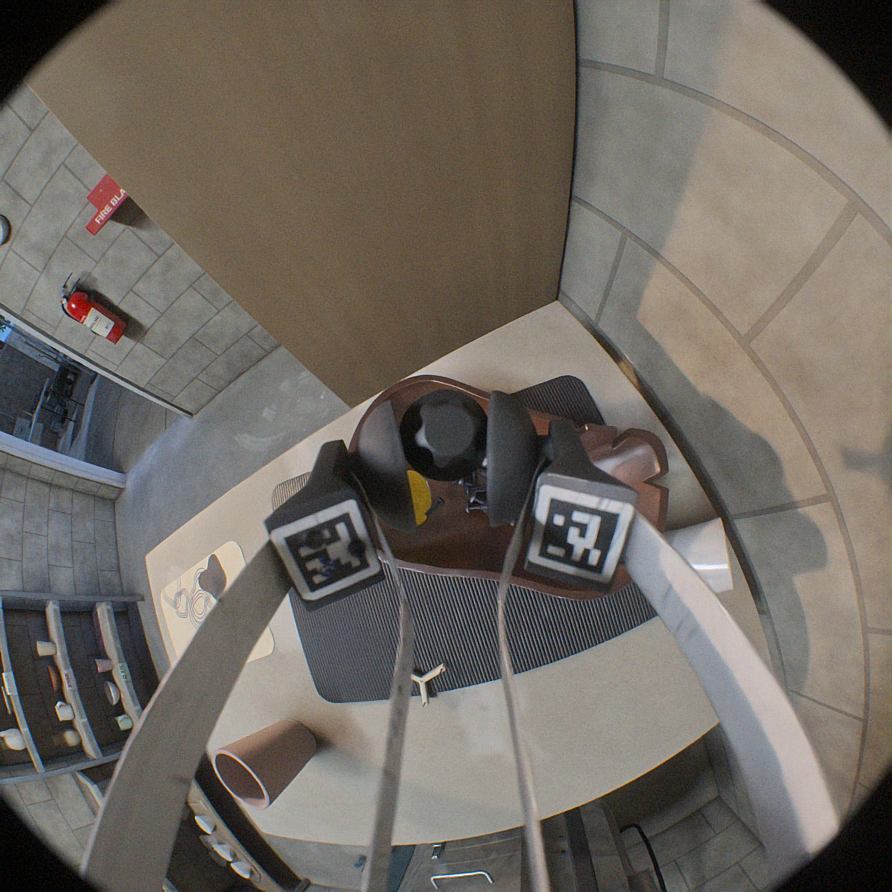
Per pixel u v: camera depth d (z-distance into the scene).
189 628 0.324
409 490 0.070
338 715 0.256
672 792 0.450
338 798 0.213
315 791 0.219
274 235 0.219
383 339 0.423
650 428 0.282
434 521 0.273
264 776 0.151
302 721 0.259
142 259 0.667
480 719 0.231
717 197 0.135
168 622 0.335
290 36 0.062
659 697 0.194
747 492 0.273
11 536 0.556
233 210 0.175
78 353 0.723
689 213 0.176
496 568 0.216
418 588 0.283
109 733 0.548
